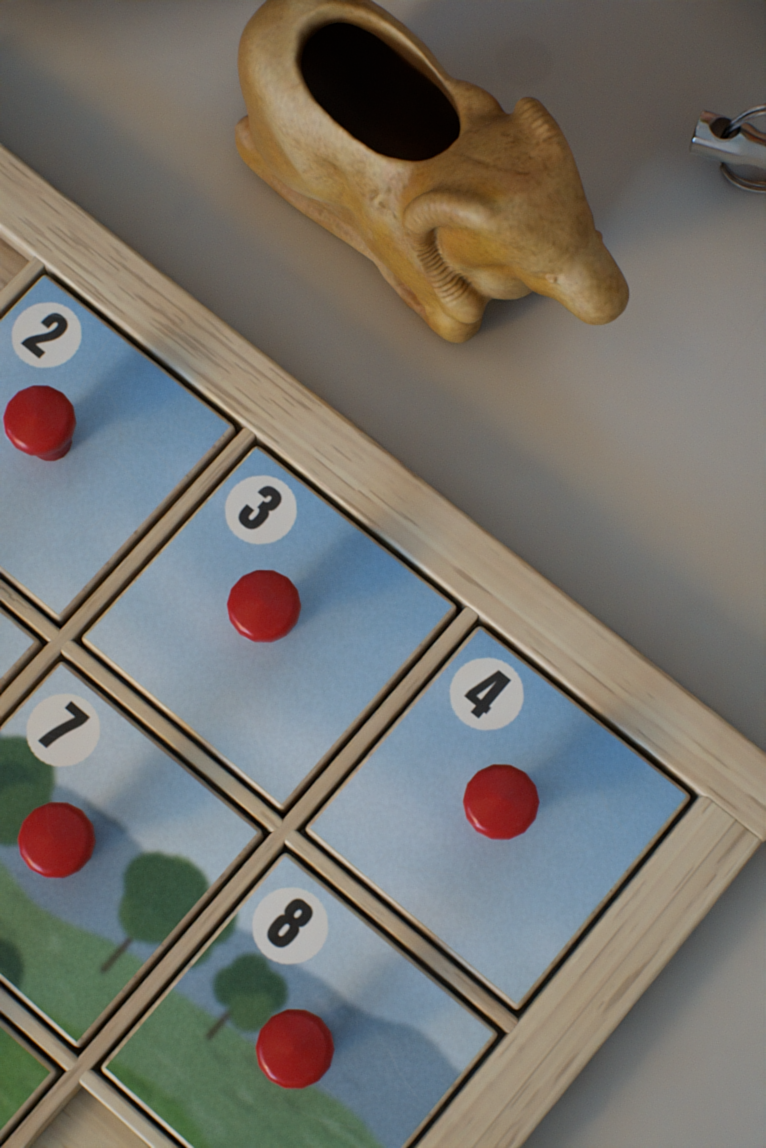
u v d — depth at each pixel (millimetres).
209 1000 386
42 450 400
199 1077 383
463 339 427
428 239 389
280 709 401
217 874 393
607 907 398
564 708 400
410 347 435
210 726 400
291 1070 367
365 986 387
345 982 387
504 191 373
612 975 387
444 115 419
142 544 411
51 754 399
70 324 423
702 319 436
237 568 409
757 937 401
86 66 454
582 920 389
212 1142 379
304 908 391
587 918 390
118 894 392
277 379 420
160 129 450
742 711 413
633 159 446
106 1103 383
